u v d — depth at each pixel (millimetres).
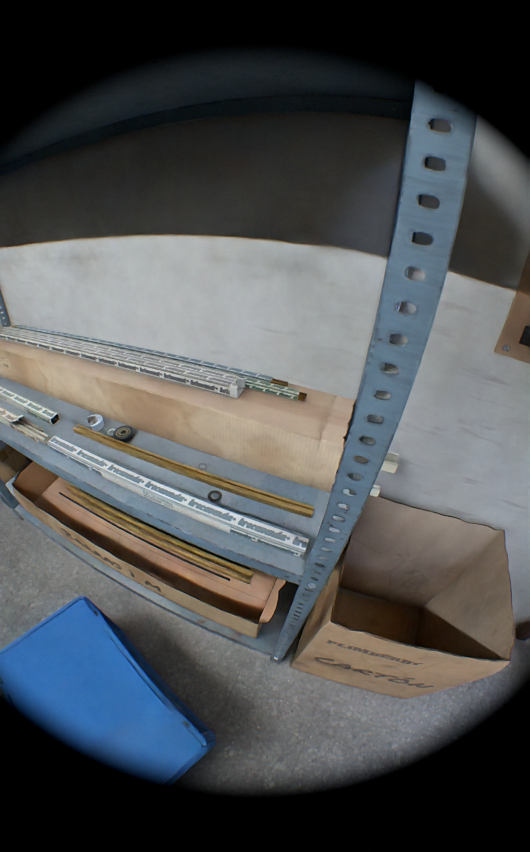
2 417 727
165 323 794
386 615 1092
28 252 824
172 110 457
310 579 475
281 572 501
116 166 572
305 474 618
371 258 527
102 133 521
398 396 246
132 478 601
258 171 500
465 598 795
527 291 430
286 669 957
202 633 1054
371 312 587
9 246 839
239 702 857
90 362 752
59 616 775
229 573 1147
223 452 675
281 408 624
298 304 636
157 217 625
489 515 740
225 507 591
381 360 234
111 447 696
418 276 510
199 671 938
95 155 567
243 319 706
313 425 586
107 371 717
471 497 734
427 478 758
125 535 1261
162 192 584
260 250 596
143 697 634
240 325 718
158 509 578
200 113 449
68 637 730
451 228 161
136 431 748
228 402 632
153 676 893
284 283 620
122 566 1033
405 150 386
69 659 679
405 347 221
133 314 816
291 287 620
